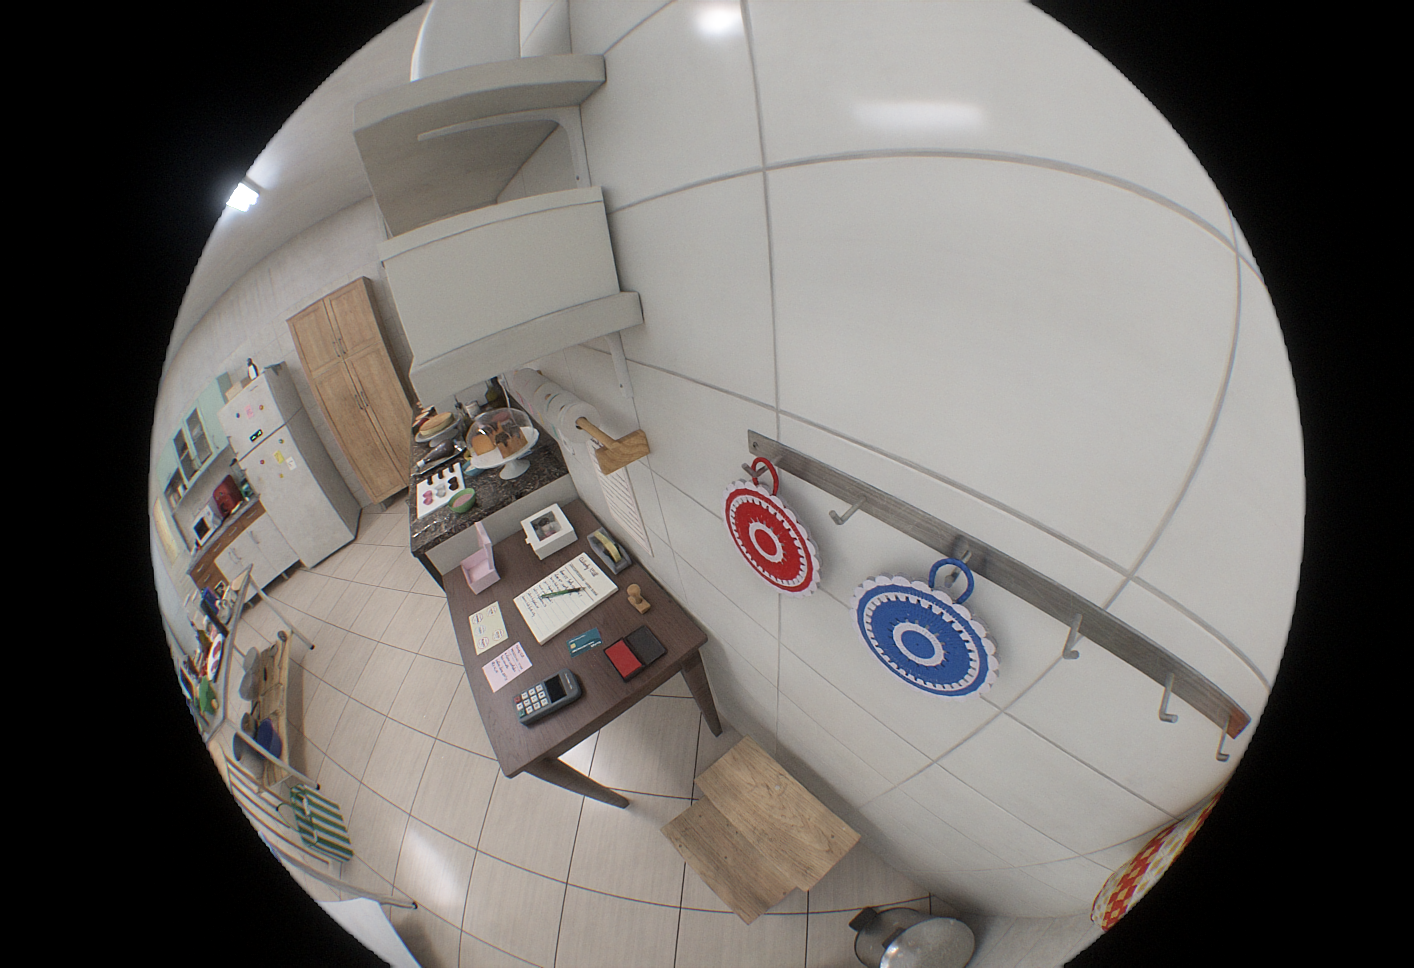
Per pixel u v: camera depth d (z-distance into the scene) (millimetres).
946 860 513
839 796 800
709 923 754
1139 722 150
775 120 181
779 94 165
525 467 1286
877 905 735
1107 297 108
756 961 624
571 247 355
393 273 242
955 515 241
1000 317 159
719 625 782
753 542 431
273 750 704
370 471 2567
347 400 2204
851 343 243
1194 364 82
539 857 919
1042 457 174
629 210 342
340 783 936
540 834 995
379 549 2385
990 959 276
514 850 925
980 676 247
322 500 2145
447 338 311
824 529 364
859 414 268
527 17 225
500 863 870
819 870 595
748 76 167
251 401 1388
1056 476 171
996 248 141
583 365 670
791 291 257
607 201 362
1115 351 117
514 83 193
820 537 375
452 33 118
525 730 671
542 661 811
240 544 1599
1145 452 122
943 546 257
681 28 160
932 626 269
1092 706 188
